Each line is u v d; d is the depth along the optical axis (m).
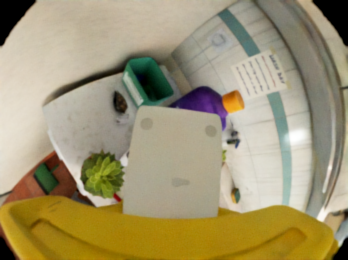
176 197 0.093
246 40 0.272
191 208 0.091
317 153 0.214
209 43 0.366
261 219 0.053
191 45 0.416
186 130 0.108
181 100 0.376
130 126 0.385
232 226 0.053
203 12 0.247
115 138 0.350
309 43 0.053
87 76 0.322
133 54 0.371
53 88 0.231
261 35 0.223
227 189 0.629
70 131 0.266
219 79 0.436
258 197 0.588
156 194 0.092
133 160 0.098
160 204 0.090
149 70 0.399
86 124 0.298
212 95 0.304
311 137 0.258
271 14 0.120
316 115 0.181
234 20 0.243
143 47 0.357
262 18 0.173
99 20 0.139
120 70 0.433
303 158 0.312
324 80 0.066
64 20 0.073
